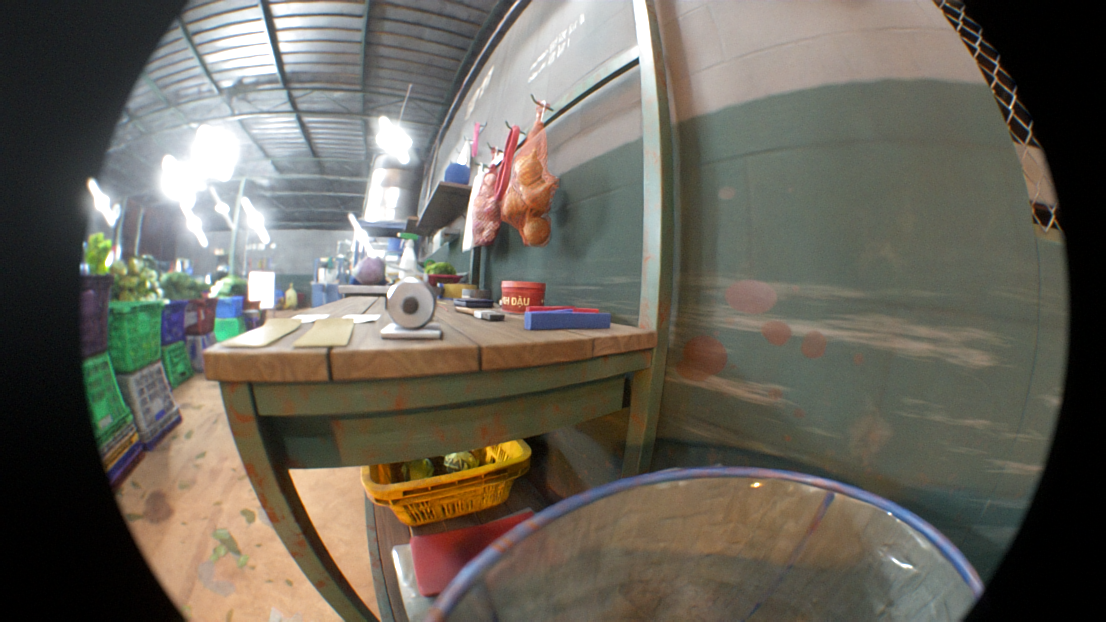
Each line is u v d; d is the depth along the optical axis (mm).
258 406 112
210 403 657
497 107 1153
